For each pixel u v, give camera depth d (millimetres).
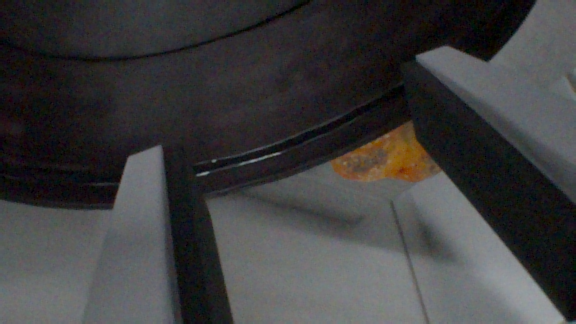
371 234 442
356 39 245
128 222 53
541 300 403
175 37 268
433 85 62
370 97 232
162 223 51
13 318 242
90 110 252
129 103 258
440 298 457
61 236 281
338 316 375
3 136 228
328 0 261
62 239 280
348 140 229
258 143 243
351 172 326
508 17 194
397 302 420
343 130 232
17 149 227
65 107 248
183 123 253
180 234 52
